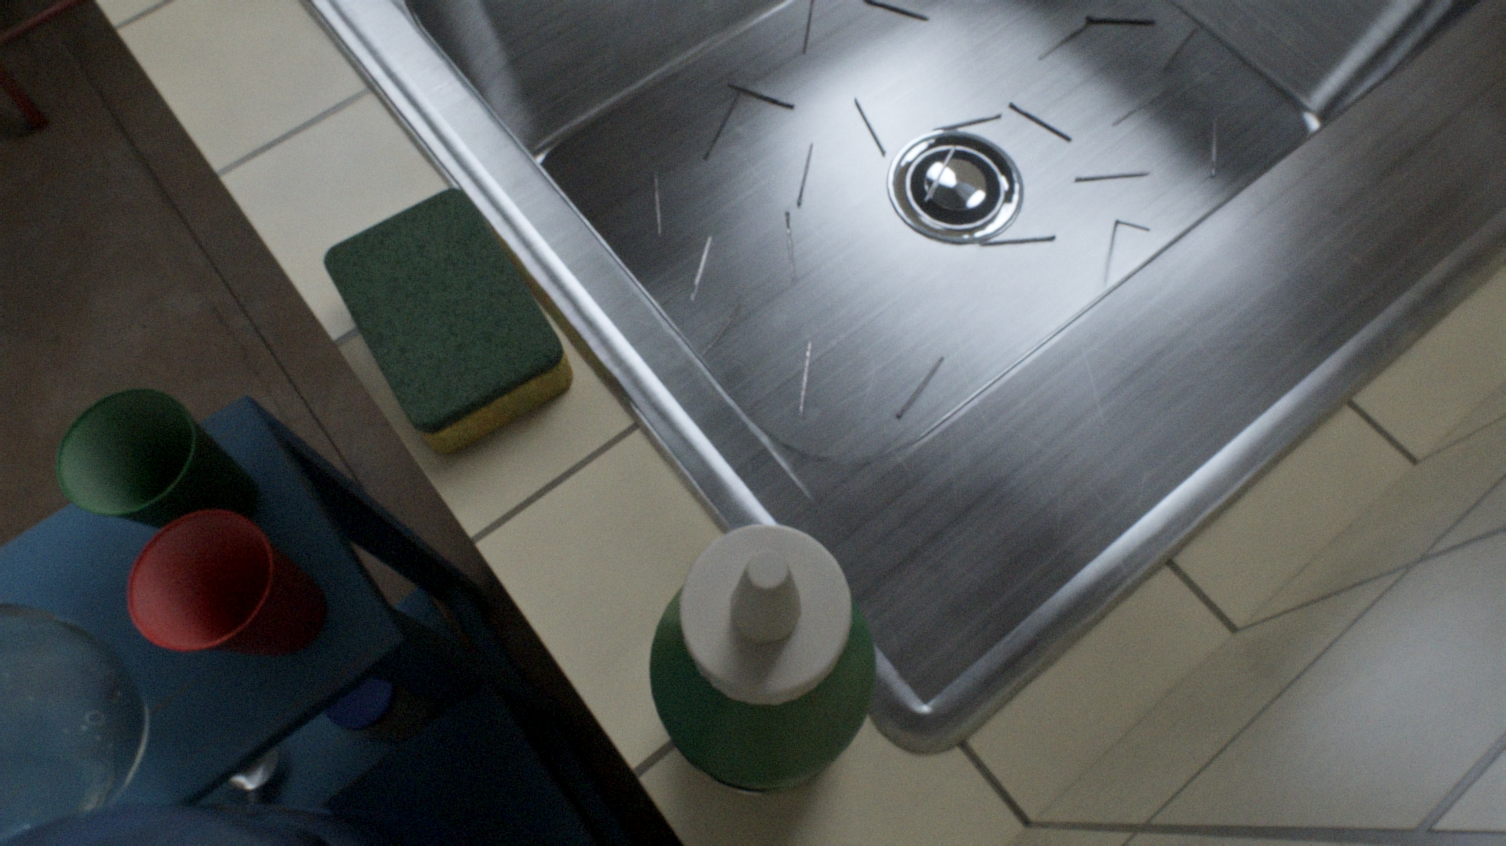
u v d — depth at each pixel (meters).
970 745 0.358
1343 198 0.444
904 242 0.635
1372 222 0.440
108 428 0.588
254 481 0.666
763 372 0.600
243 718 0.608
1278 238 0.436
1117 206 0.646
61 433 1.343
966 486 0.392
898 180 0.652
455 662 0.734
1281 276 0.429
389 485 1.317
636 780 1.179
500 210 0.438
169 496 0.560
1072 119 0.673
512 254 0.431
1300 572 0.380
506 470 0.397
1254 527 0.389
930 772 0.354
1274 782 0.205
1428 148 0.455
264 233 0.439
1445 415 0.408
